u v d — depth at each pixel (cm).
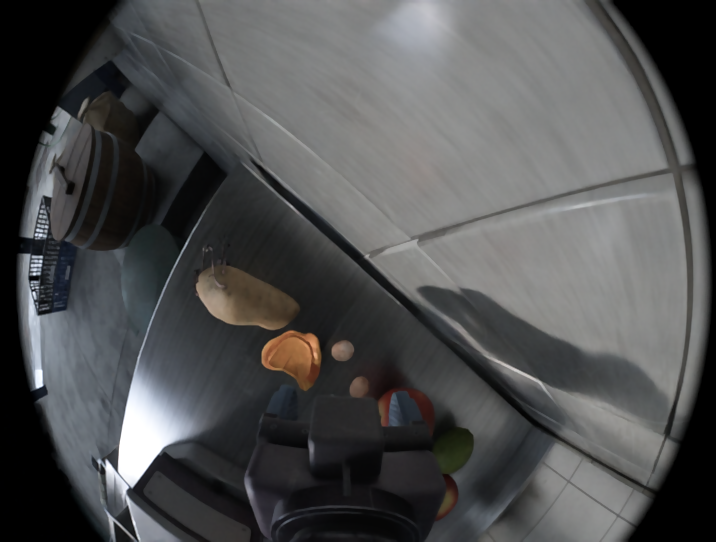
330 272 32.5
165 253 65.9
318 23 5.3
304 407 32.3
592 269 5.5
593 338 7.6
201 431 29.8
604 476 17.8
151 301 64.2
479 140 5.9
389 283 35.7
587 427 16.1
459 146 6.7
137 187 65.3
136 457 26.8
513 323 13.9
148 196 76.0
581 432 19.2
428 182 9.5
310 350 32.0
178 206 92.9
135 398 27.5
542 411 27.8
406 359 34.4
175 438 28.9
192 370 29.7
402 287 31.2
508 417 37.9
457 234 11.2
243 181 30.4
